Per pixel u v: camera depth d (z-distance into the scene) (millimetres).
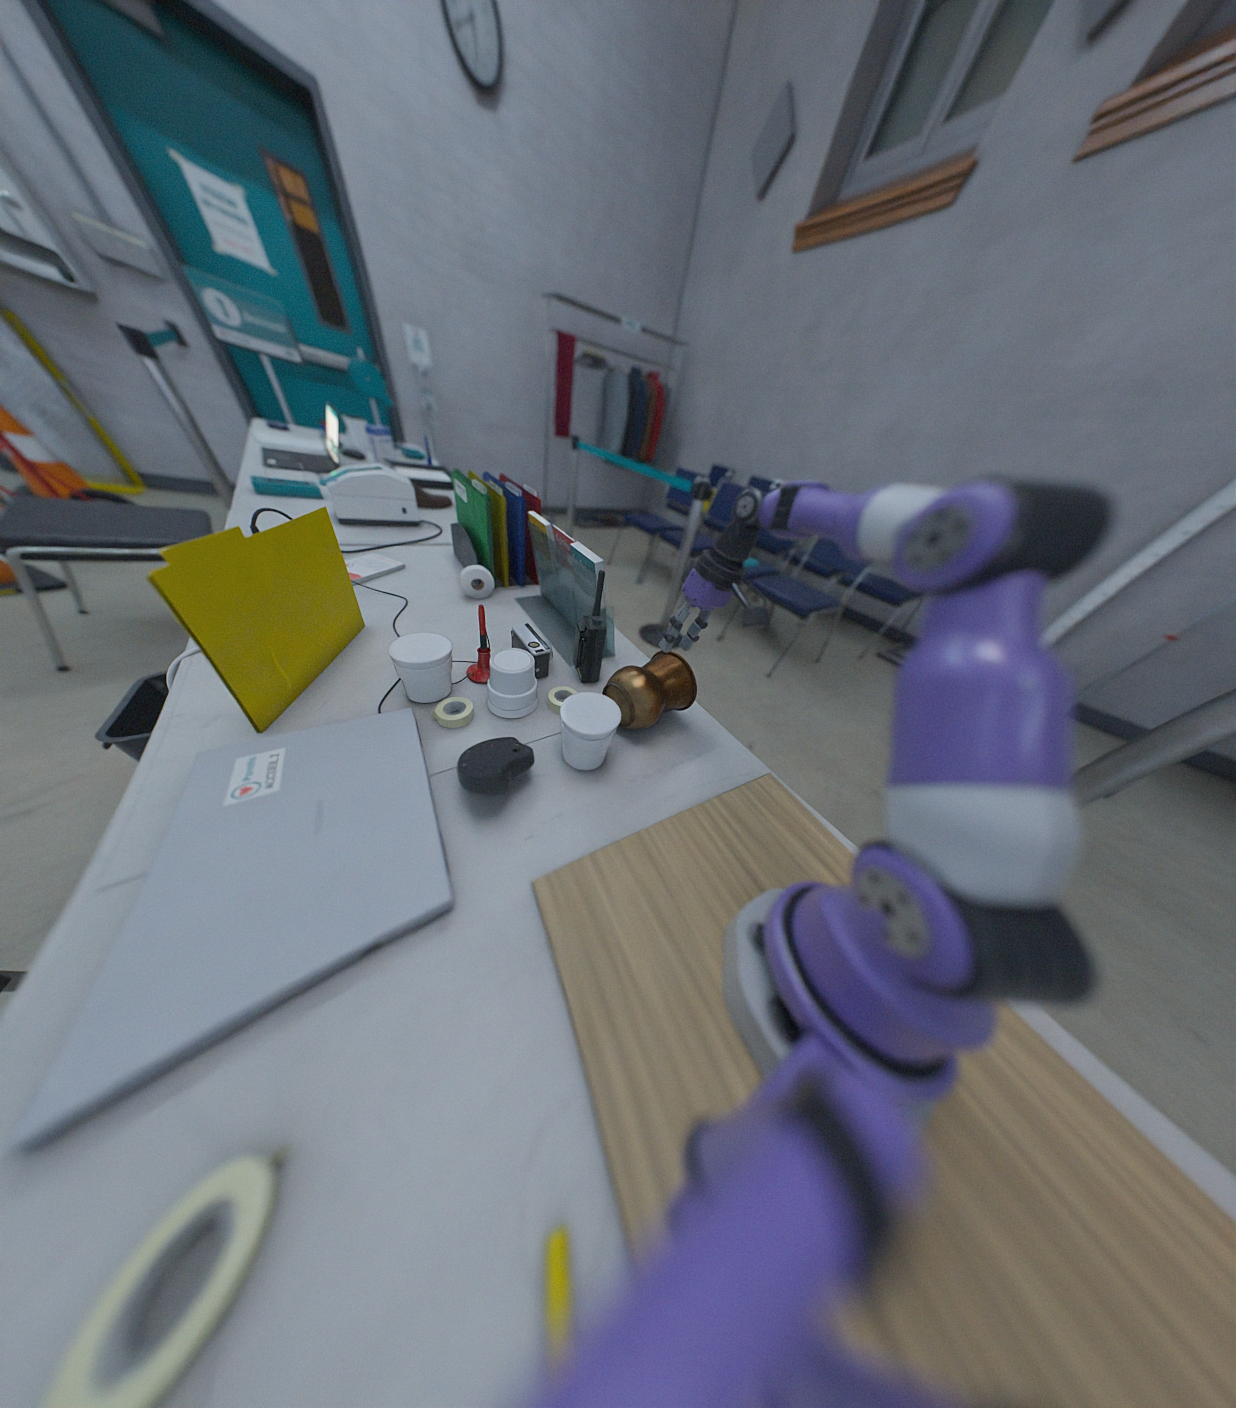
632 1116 294
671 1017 337
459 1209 267
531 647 677
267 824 406
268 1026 313
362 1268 253
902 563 249
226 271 2768
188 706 538
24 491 2355
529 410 3801
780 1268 89
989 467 2449
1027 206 2274
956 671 214
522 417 3801
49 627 1419
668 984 354
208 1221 257
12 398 2537
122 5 2361
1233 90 1928
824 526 339
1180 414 2022
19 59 2230
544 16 2826
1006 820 200
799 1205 95
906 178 2744
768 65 3156
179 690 560
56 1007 320
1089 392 2173
